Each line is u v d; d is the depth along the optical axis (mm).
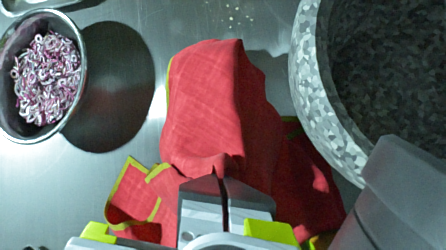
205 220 151
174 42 325
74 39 337
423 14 221
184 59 256
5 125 303
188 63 251
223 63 238
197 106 236
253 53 298
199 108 235
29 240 316
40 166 334
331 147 165
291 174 247
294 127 270
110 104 328
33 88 320
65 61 324
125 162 306
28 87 316
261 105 240
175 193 225
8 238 323
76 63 321
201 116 234
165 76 319
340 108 163
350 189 248
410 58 229
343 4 230
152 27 337
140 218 289
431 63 225
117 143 315
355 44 242
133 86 326
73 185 317
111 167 311
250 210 154
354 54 241
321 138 171
